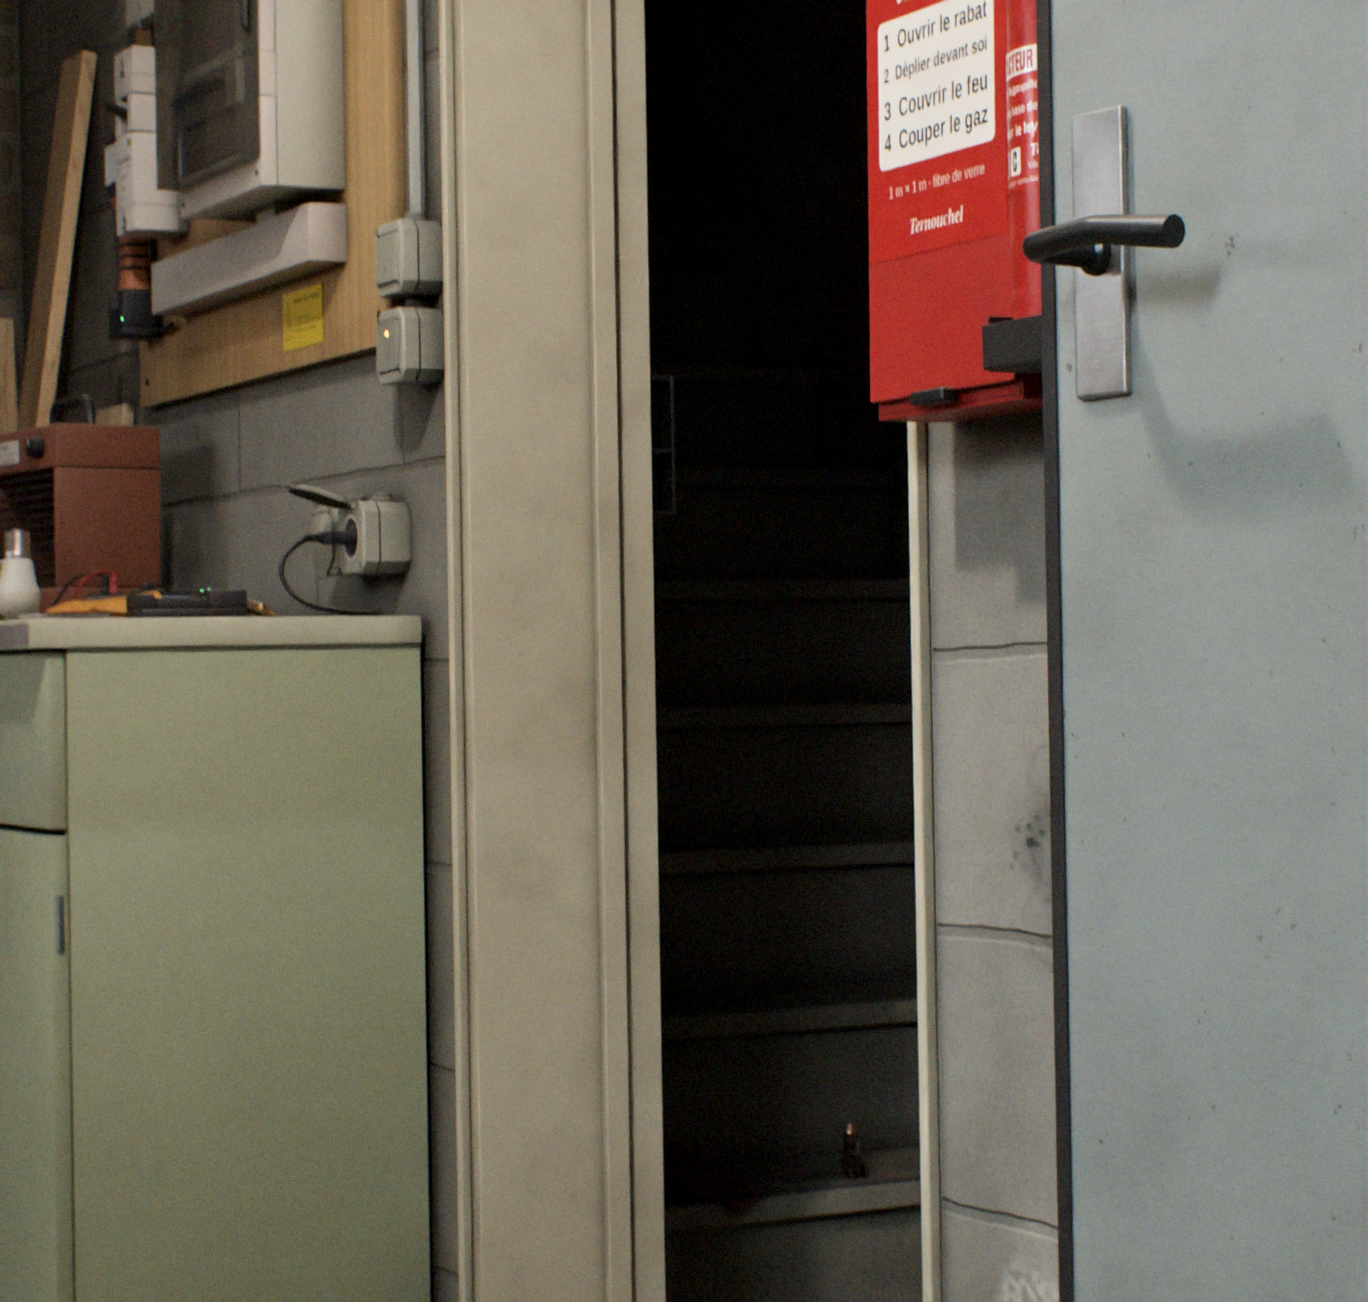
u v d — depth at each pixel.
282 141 3.284
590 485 3.144
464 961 3.091
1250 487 1.694
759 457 5.353
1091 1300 1.810
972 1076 2.285
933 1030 2.323
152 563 3.707
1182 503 1.739
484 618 3.088
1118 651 1.786
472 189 3.091
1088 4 1.804
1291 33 1.665
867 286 5.256
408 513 3.213
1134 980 1.776
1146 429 1.764
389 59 3.214
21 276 4.482
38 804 3.026
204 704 3.064
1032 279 1.992
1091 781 1.807
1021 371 2.053
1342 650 1.636
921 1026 2.324
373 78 3.246
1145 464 1.765
